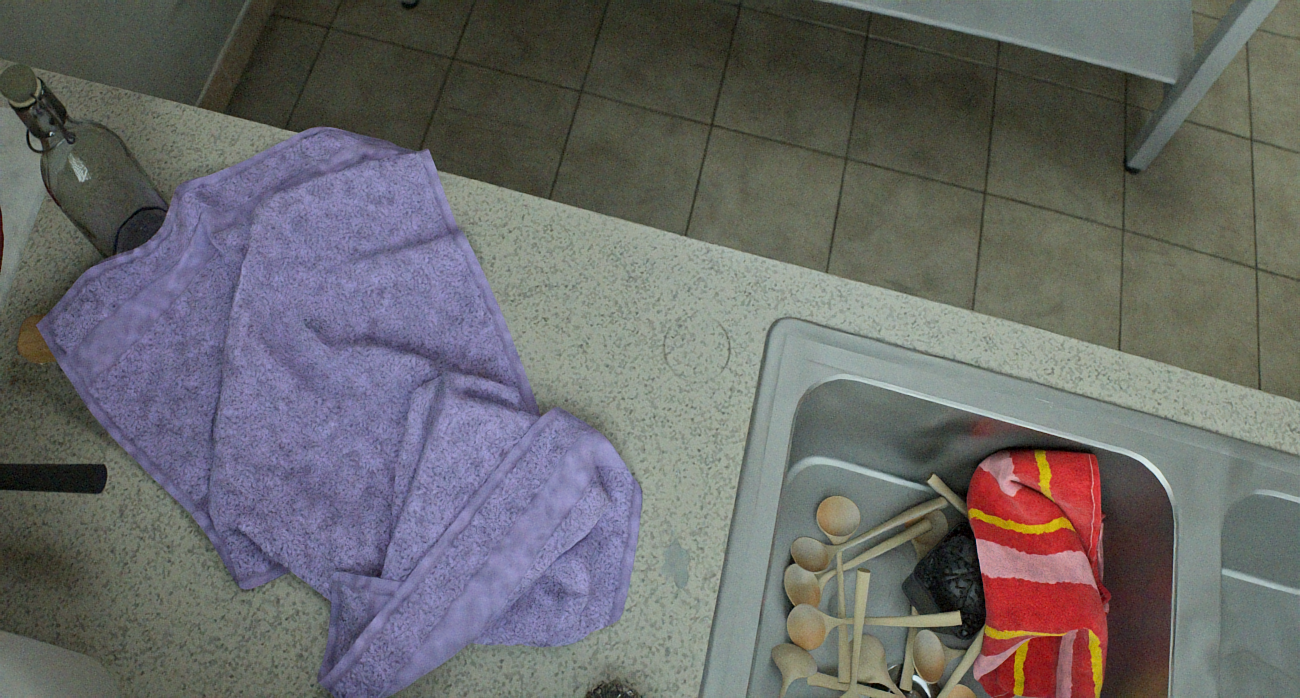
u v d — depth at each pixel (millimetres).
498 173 1949
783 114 2016
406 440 756
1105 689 824
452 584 714
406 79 2031
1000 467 823
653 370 821
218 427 771
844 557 926
